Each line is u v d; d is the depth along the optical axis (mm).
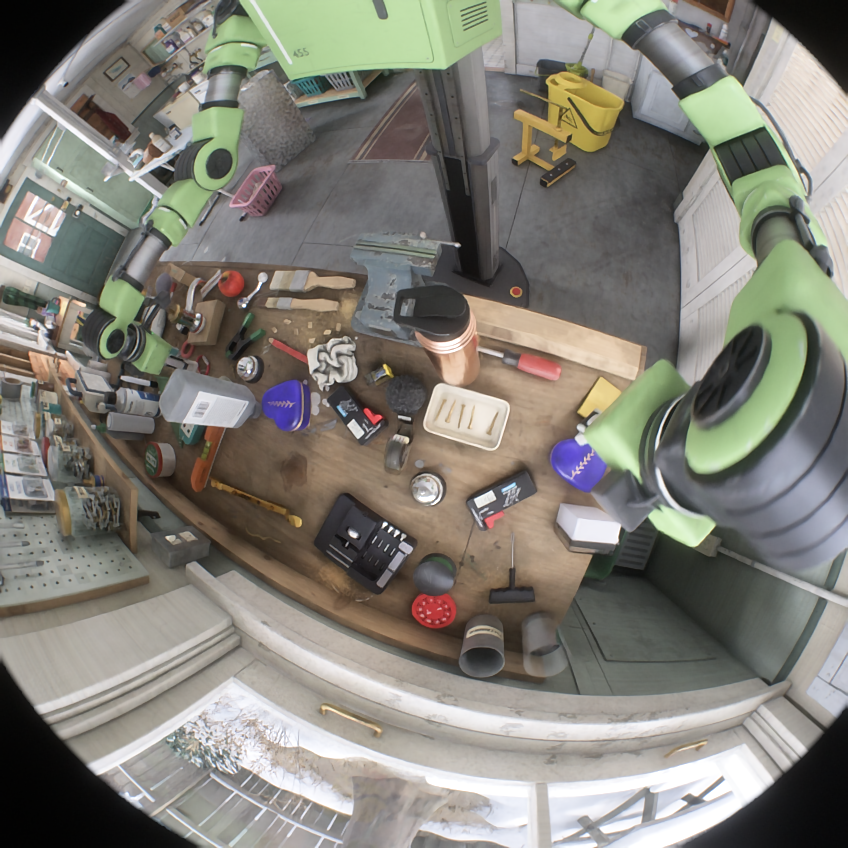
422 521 536
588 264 1452
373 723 254
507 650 475
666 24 66
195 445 638
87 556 232
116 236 2255
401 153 1736
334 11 147
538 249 1503
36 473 235
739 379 58
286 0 115
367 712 292
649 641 537
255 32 176
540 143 1601
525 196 1557
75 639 100
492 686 365
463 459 540
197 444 637
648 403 148
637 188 1462
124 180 1765
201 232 1990
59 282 1621
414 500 510
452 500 534
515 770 208
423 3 134
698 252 1145
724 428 61
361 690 300
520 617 485
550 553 495
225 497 606
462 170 654
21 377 455
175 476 641
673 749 168
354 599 534
